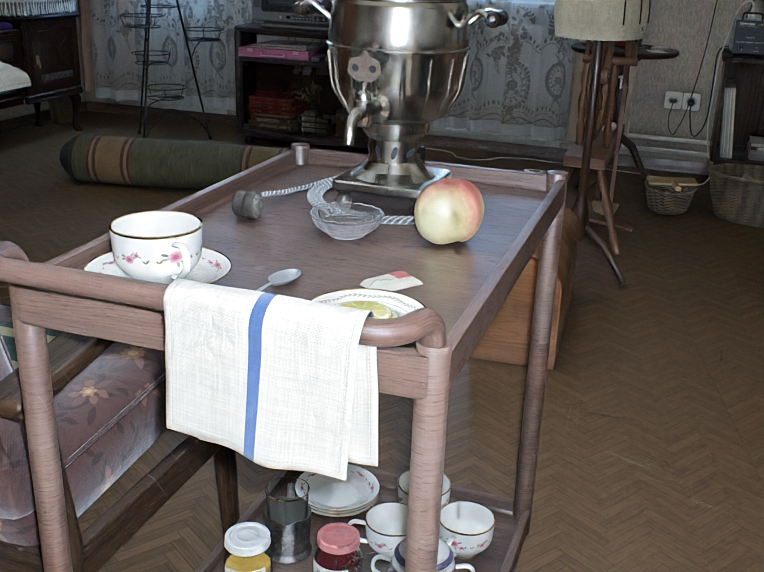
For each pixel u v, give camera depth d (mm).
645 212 3810
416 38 1094
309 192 1253
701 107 4428
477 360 2392
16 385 990
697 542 1680
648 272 3096
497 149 4815
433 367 732
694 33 4329
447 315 871
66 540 965
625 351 2477
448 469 1889
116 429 1258
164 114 5413
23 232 3276
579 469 1906
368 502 1488
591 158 3189
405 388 745
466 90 4915
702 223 3685
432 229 1047
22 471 1073
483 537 1382
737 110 4330
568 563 1611
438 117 1178
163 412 1363
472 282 959
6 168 4151
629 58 3653
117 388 1307
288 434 715
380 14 1088
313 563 1310
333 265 994
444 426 759
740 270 3149
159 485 1297
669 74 4427
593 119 2863
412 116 1150
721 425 2103
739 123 4346
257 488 1800
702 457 1966
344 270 980
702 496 1824
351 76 1082
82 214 3509
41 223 3384
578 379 2306
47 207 3583
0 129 4893
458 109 4769
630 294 2891
